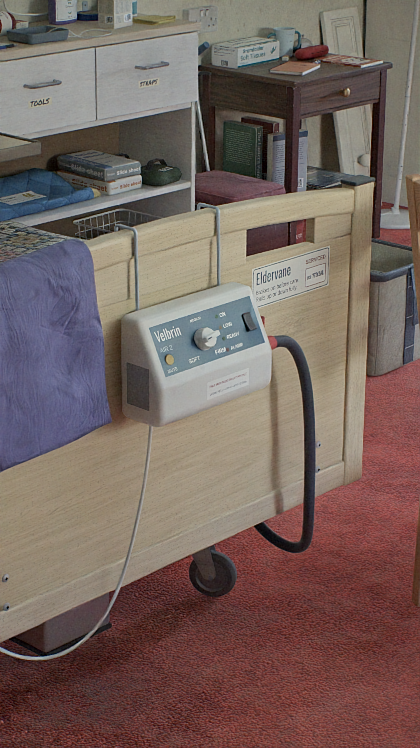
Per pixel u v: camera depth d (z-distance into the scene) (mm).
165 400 2664
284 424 3082
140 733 3004
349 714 3068
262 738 2992
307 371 2978
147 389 2669
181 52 5236
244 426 2998
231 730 3015
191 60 5277
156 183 5352
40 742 2975
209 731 3012
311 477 3054
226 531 3023
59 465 2678
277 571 3604
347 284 3119
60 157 5360
